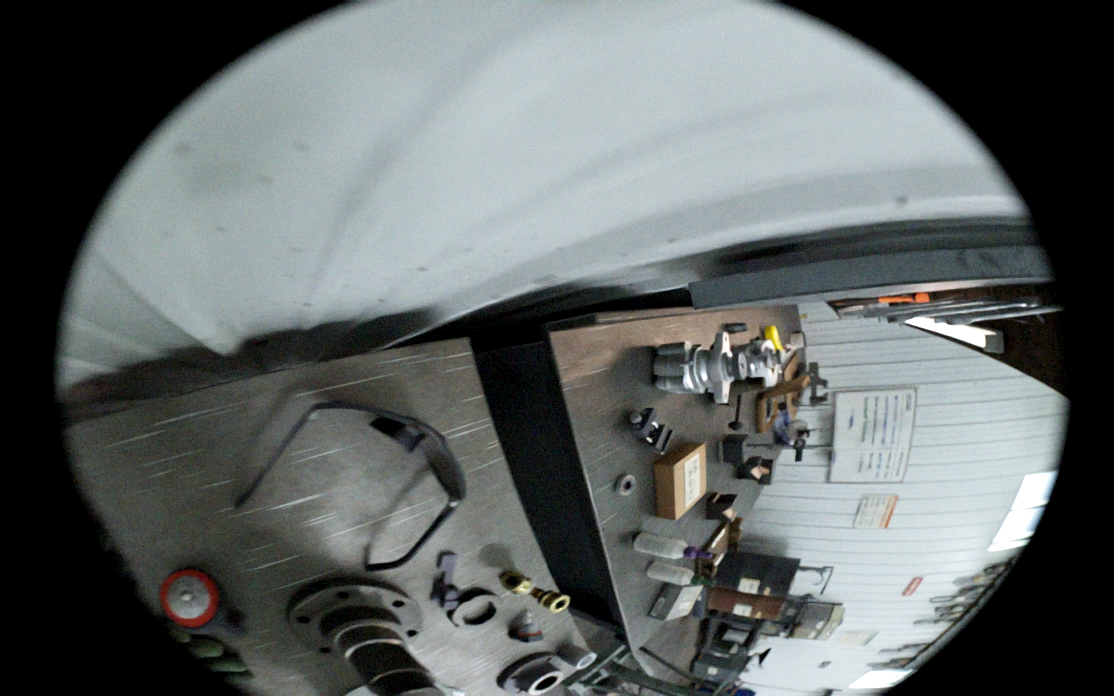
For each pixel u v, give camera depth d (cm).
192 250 5.8
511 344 142.3
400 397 26.1
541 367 38.5
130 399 18.6
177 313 7.3
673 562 49.9
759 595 252.9
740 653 260.3
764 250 27.5
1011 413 97.1
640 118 6.4
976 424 128.0
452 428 29.2
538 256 21.9
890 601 169.6
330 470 21.1
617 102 5.6
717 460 62.9
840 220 15.3
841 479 230.6
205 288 8.6
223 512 13.9
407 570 23.6
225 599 9.1
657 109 5.9
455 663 23.2
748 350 68.0
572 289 40.4
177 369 22.2
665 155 8.3
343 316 27.2
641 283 42.4
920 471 172.7
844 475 228.2
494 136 6.7
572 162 9.0
